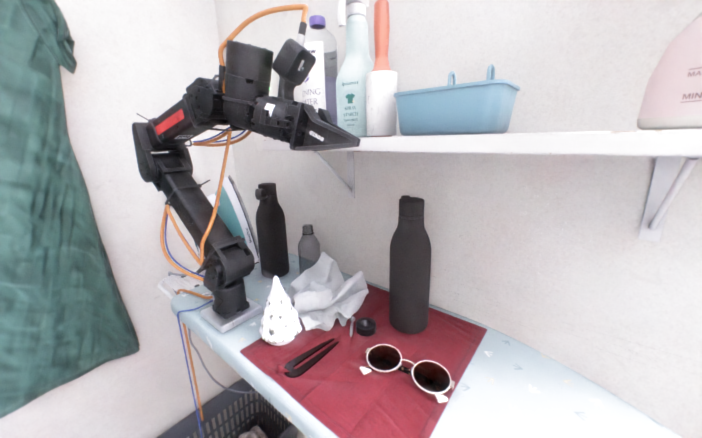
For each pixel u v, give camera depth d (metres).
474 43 0.489
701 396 0.401
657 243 0.398
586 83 0.410
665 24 0.353
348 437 0.344
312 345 0.499
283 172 0.897
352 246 0.773
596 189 0.427
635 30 0.370
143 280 0.898
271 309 0.489
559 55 0.422
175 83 0.891
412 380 0.422
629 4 0.369
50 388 0.711
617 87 0.391
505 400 0.388
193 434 1.075
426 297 0.507
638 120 0.304
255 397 1.227
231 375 1.192
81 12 0.713
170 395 1.011
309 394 0.403
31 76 0.605
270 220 0.700
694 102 0.253
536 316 0.516
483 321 0.582
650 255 0.405
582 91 0.415
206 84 0.427
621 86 0.388
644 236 0.402
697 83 0.250
